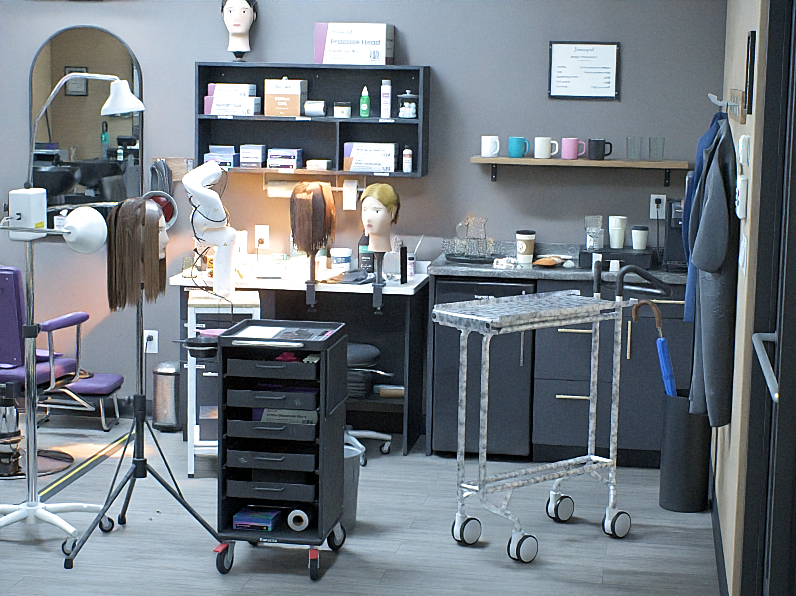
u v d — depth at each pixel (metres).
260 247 8.068
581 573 5.866
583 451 7.494
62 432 7.953
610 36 7.666
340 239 8.003
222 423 5.724
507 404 7.456
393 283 7.555
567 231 7.819
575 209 7.799
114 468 7.264
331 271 7.958
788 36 4.845
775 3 4.850
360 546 6.147
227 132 8.015
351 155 7.752
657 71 7.653
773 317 4.960
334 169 7.832
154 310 8.205
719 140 5.604
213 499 6.775
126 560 5.919
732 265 5.568
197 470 7.256
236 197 8.060
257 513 5.866
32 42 8.123
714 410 5.618
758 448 5.032
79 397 7.599
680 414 6.659
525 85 7.760
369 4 7.828
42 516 6.049
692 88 7.637
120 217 5.840
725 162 5.584
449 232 7.912
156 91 8.054
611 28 7.661
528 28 7.722
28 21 8.112
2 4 8.122
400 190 7.923
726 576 5.527
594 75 7.694
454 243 7.892
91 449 7.614
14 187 8.238
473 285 7.408
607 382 7.359
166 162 8.073
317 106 7.749
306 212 7.352
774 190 4.922
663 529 6.454
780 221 4.919
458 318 5.857
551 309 6.064
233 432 5.713
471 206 7.878
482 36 7.762
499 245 7.858
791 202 3.824
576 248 7.800
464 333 5.938
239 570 5.826
